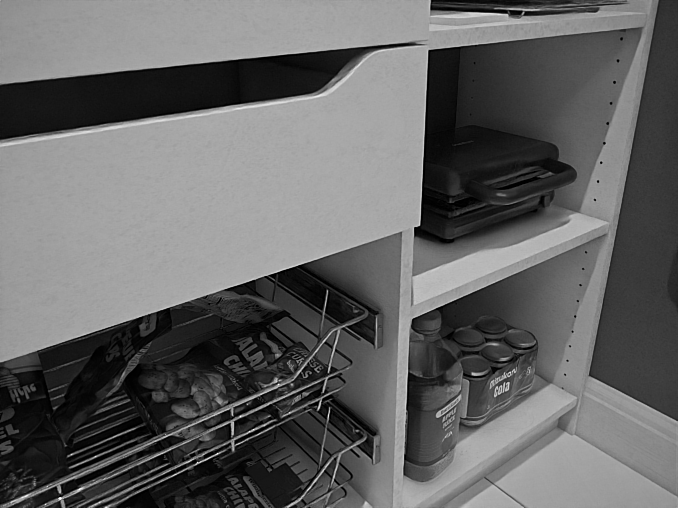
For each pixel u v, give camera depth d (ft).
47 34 1.338
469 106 3.920
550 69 3.397
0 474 2.109
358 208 2.070
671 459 3.452
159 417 2.354
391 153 2.080
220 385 2.521
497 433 3.553
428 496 3.134
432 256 2.978
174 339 3.266
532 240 3.141
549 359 3.940
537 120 3.549
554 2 2.698
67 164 1.453
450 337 3.889
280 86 2.586
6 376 2.426
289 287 3.133
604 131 3.241
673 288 3.235
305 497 3.136
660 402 3.467
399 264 2.405
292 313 3.215
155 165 1.587
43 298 1.521
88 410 2.400
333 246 2.057
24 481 2.092
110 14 1.403
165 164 1.603
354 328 2.751
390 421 2.746
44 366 2.875
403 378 2.647
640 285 3.381
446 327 4.612
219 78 2.784
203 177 1.682
